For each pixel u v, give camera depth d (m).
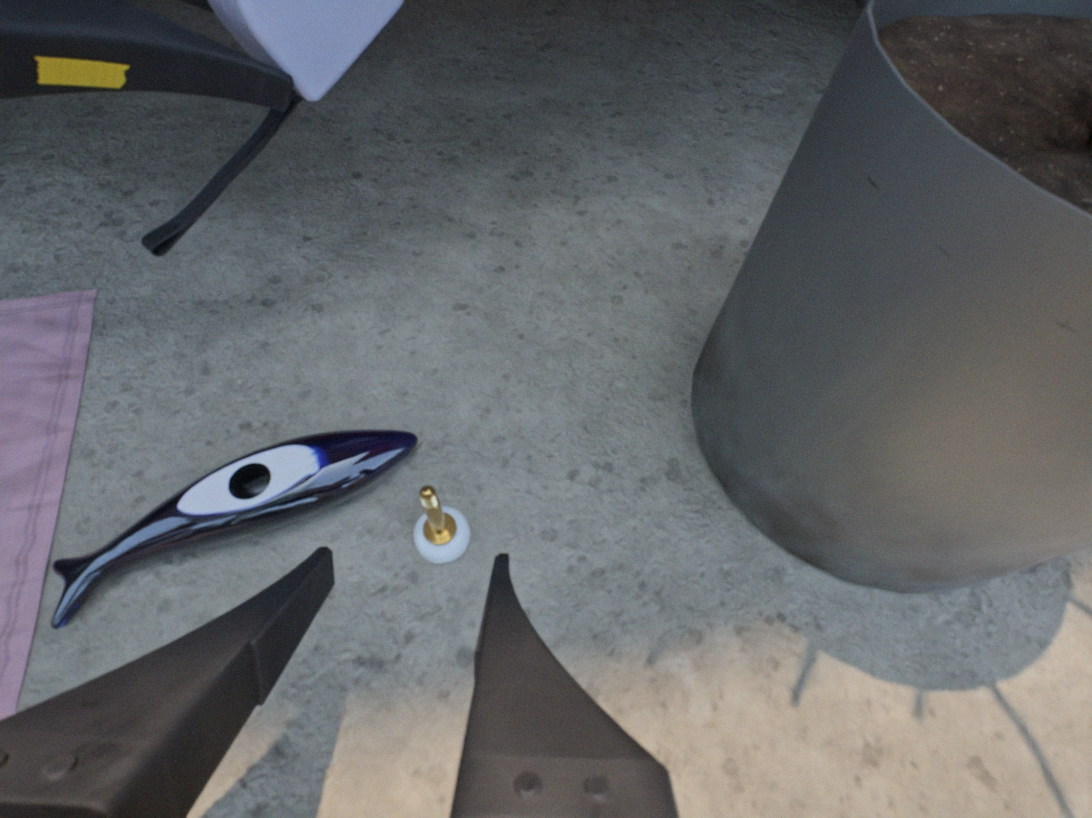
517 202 0.355
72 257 0.309
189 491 0.215
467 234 0.336
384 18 0.230
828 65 0.475
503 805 0.092
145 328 0.285
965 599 0.232
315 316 0.296
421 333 0.293
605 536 0.238
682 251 0.338
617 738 0.106
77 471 0.242
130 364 0.273
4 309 0.286
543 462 0.256
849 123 0.144
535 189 0.363
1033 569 0.240
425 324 0.297
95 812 0.090
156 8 0.466
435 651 0.210
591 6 0.512
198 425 0.257
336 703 0.199
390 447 0.237
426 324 0.297
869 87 0.136
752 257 0.210
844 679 0.213
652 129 0.408
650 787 0.096
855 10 0.537
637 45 0.476
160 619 0.211
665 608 0.223
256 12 0.196
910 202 0.127
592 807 0.092
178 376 0.271
